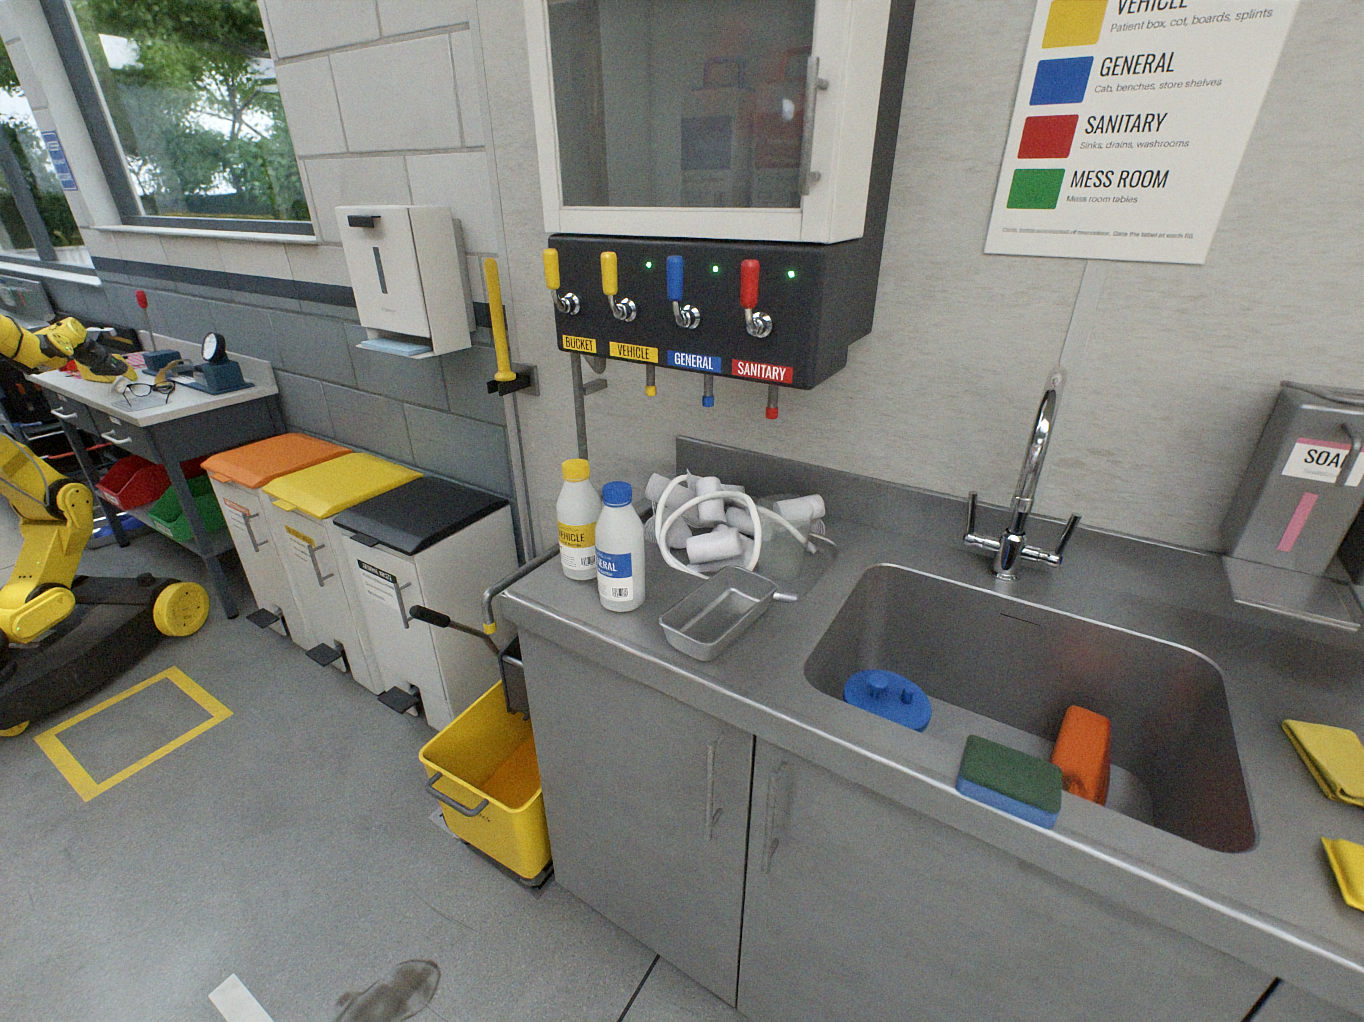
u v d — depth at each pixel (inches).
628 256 35.78
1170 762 36.22
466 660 71.17
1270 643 35.33
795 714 30.73
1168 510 37.44
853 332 39.25
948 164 36.72
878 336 42.68
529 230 55.44
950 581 41.24
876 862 32.23
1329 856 23.70
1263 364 32.65
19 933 55.16
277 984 51.47
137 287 106.30
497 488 73.20
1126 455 37.52
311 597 79.89
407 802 66.68
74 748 73.46
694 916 44.27
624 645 35.48
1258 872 23.59
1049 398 30.59
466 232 60.13
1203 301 32.97
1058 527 40.49
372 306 61.28
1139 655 36.53
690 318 33.86
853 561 43.35
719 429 52.66
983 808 26.29
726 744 35.08
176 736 74.98
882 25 29.20
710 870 40.89
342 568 71.62
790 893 37.19
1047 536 41.07
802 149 27.02
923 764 28.10
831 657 39.25
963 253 38.06
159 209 847.64
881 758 28.37
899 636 44.62
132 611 86.26
